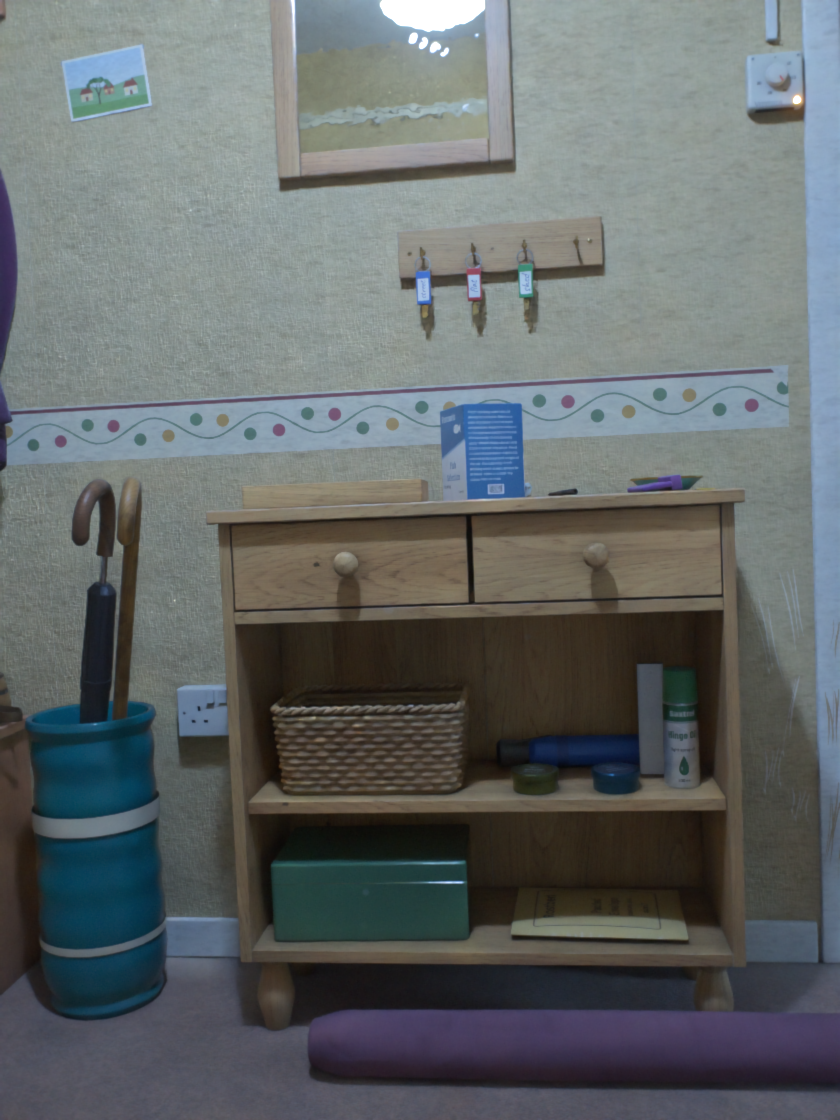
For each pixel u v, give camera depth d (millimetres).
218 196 1751
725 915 1490
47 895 1605
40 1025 1600
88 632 1549
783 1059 1327
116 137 1766
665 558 1418
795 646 1686
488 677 1715
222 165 1748
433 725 1502
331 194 1729
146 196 1766
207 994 1680
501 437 1510
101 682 1574
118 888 1600
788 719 1694
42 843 1607
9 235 1756
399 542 1459
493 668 1713
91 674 1565
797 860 1706
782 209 1648
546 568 1438
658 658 1681
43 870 1613
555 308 1698
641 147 1667
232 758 1506
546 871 1723
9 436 1819
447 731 1501
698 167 1659
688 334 1676
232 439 1773
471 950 1489
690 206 1664
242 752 1510
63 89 1771
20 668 1843
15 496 1825
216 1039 1534
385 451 1744
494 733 1719
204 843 1823
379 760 1521
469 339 1717
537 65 1678
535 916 1568
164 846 1832
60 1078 1444
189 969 1776
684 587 1417
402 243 1704
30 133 1783
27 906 1804
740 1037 1341
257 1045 1511
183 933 1822
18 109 1783
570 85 1674
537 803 1474
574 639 1695
